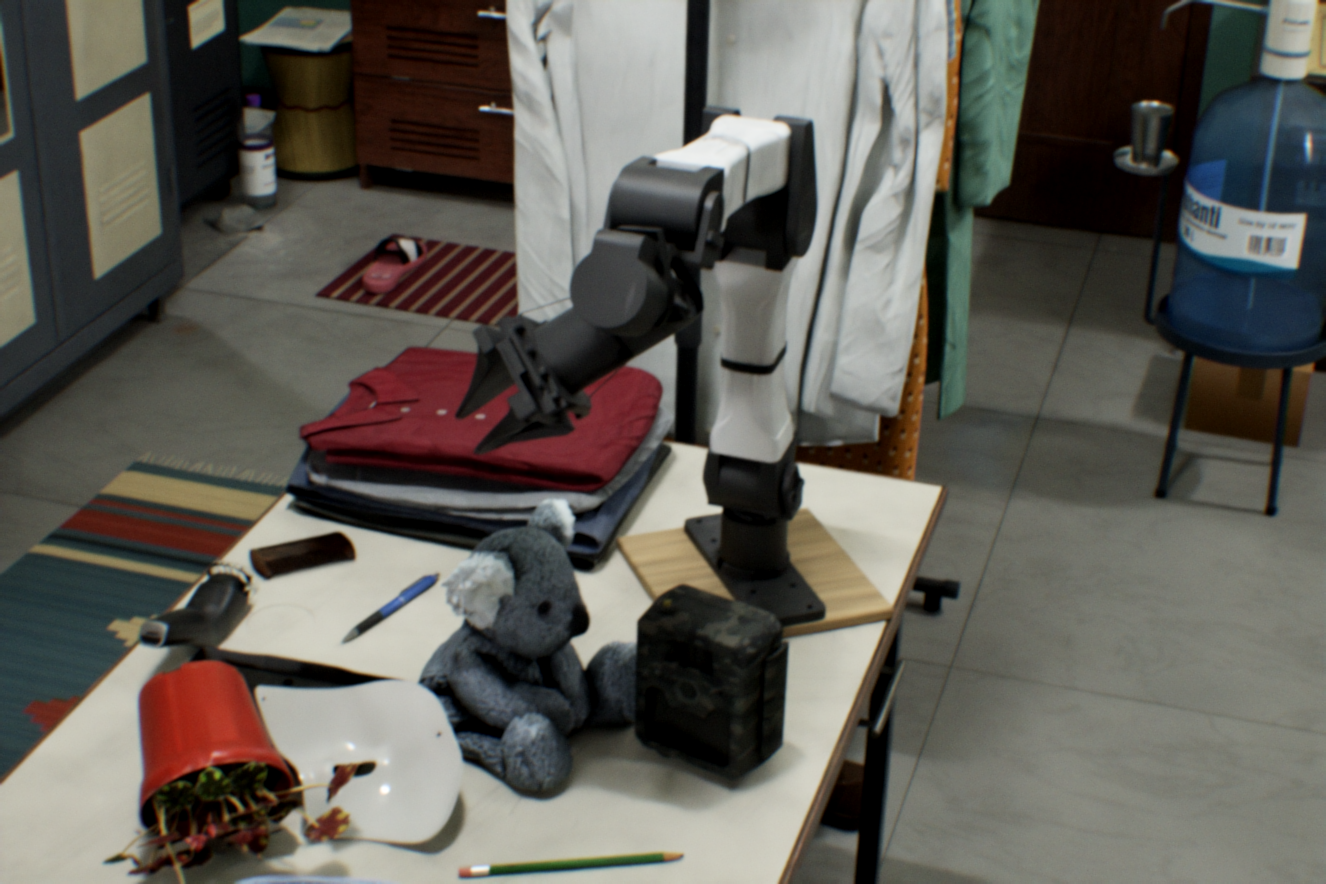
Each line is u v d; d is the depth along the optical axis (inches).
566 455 81.09
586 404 63.42
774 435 74.91
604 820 66.98
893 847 112.61
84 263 154.88
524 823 66.74
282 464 149.27
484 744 68.81
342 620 77.06
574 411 63.16
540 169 95.27
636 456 83.76
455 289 176.82
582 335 61.58
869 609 77.63
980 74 118.20
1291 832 114.37
